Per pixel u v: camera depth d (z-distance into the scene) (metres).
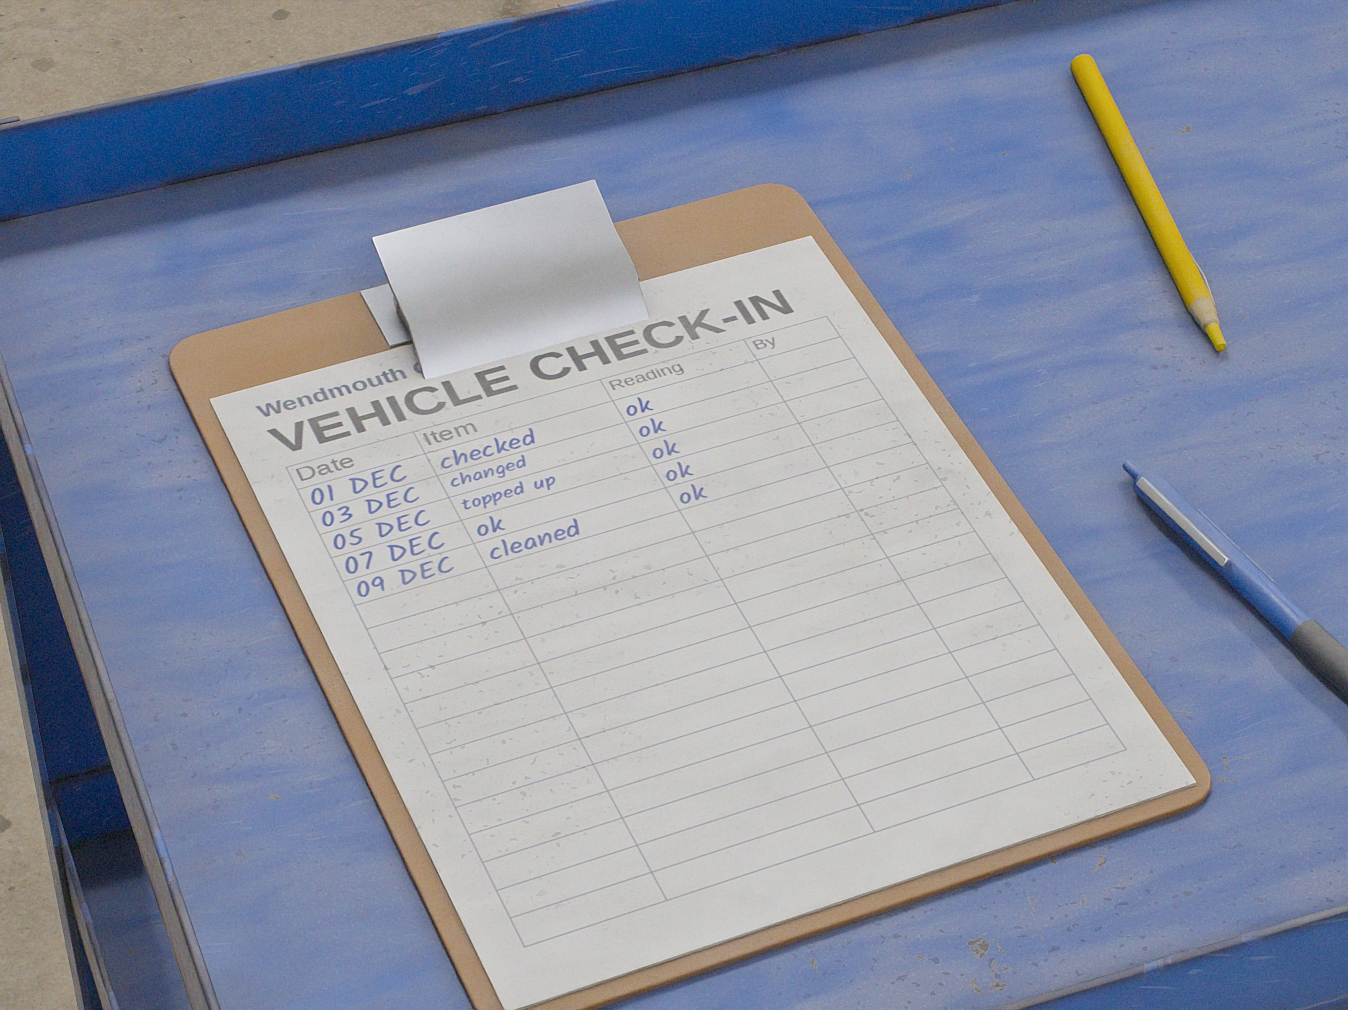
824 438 1.101
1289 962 0.924
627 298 1.141
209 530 1.076
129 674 1.031
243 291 1.158
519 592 1.051
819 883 0.969
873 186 1.200
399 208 1.190
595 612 1.045
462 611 1.045
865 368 1.126
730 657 1.032
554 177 1.203
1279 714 1.022
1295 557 1.070
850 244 1.178
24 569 1.301
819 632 1.039
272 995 0.945
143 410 1.116
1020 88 1.241
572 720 1.013
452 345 1.124
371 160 1.209
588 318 1.137
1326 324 1.149
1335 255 1.175
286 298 1.156
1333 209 1.193
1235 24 1.270
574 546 1.065
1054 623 1.043
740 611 1.046
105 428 1.109
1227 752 1.011
